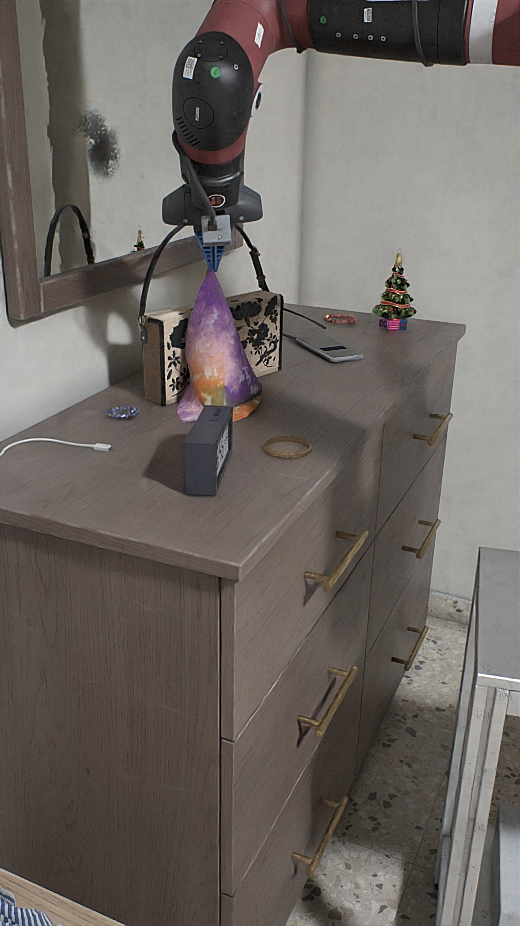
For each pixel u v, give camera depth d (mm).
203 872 1128
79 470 1123
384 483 1493
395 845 1653
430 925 1495
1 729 1192
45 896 1002
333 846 1648
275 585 1059
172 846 1135
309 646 1245
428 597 2146
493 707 1040
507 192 1925
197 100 956
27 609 1083
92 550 1002
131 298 1484
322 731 1228
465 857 1148
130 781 1122
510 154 1894
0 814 1266
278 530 997
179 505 1035
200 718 1029
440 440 1912
